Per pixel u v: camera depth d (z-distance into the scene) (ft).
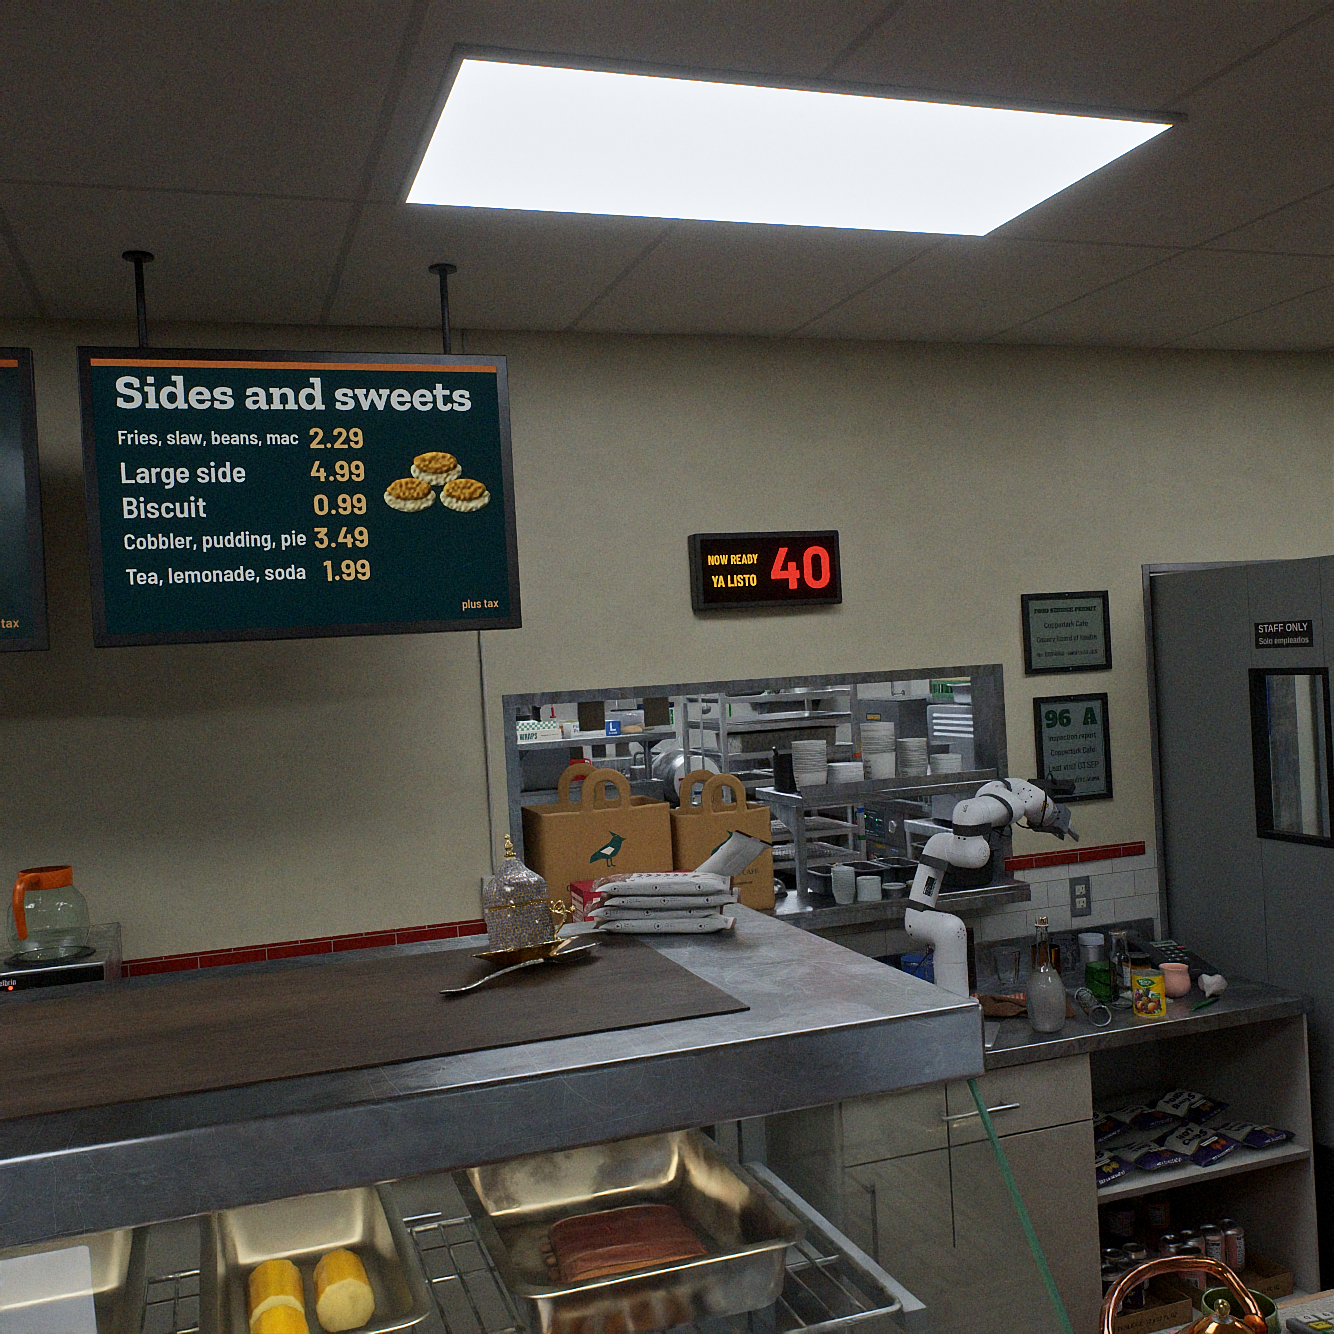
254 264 8.897
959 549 12.366
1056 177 7.967
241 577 8.628
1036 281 10.419
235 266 8.917
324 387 8.810
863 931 12.004
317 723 10.479
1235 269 10.394
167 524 8.486
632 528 11.338
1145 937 12.859
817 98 6.631
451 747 10.819
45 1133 2.864
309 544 8.768
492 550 9.163
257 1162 2.886
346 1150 2.947
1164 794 13.065
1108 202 8.605
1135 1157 10.932
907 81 6.583
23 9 5.414
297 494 8.747
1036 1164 10.199
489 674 10.926
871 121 6.960
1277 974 11.791
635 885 4.503
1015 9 5.893
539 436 11.083
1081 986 11.762
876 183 7.897
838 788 11.953
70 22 5.540
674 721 33.323
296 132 6.785
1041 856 12.588
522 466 11.034
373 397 8.913
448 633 10.821
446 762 10.804
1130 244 9.565
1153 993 10.696
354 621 8.857
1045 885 12.630
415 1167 2.995
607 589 11.260
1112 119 7.090
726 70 6.331
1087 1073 10.357
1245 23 6.156
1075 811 12.747
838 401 11.979
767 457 11.749
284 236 8.368
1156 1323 10.762
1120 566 12.944
